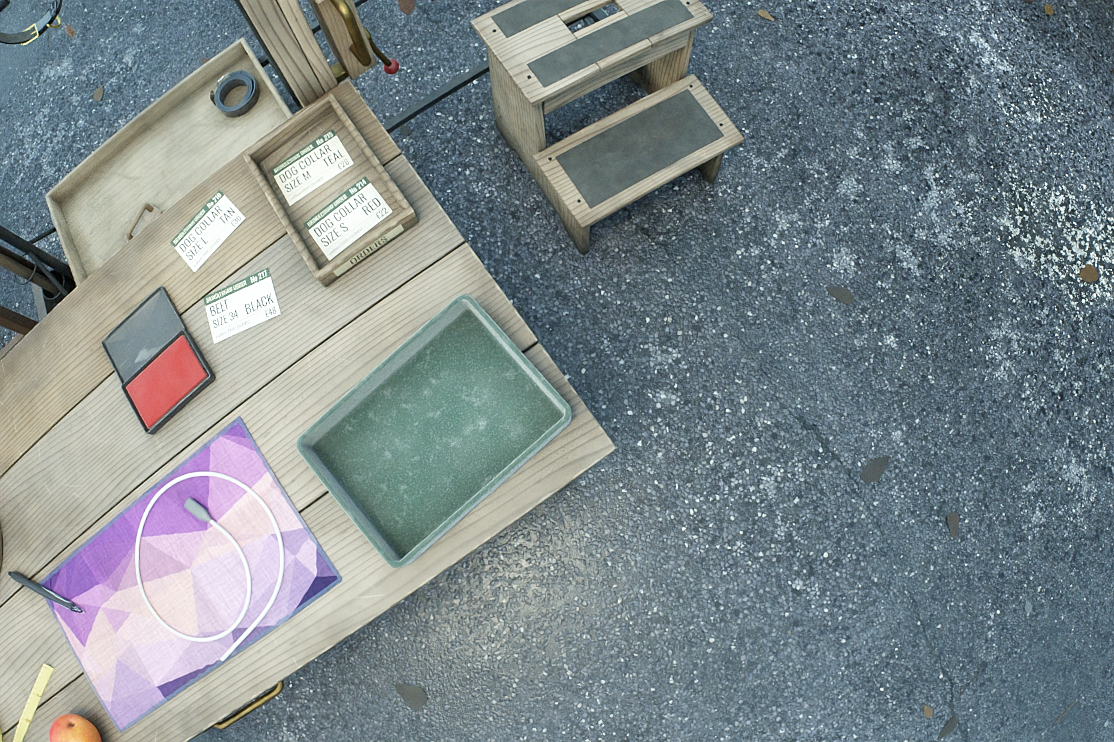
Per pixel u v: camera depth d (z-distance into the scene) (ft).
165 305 2.666
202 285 2.691
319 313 2.672
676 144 4.787
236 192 2.763
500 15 4.164
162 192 5.003
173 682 2.403
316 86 2.785
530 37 4.137
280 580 2.475
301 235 2.707
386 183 2.652
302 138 2.784
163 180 5.021
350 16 2.403
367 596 2.490
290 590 2.482
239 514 2.529
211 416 2.598
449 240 2.725
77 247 4.926
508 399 2.604
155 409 2.554
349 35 2.685
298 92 2.741
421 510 2.531
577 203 4.706
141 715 2.372
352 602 2.485
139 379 2.575
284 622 2.466
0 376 2.617
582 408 2.617
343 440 2.572
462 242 2.728
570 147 4.779
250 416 2.600
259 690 2.415
